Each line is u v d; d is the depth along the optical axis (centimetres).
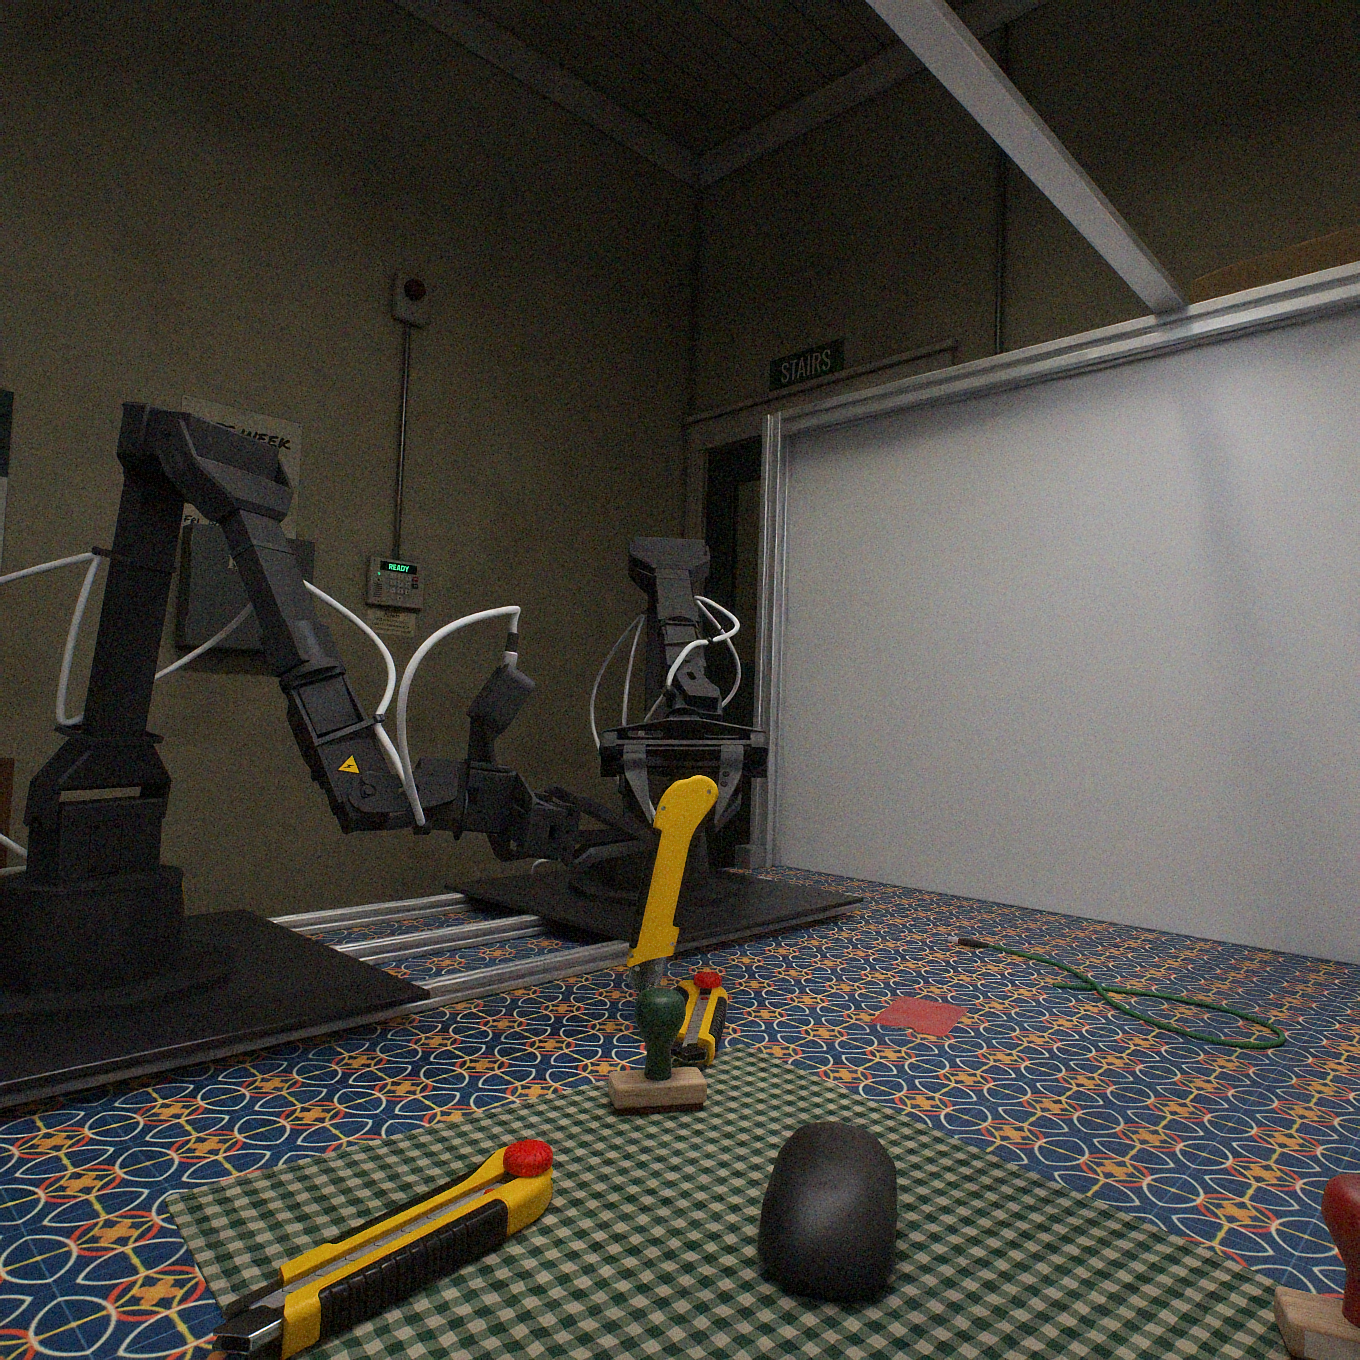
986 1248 43.6
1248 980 93.5
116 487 218.0
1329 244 184.3
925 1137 55.1
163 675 78.6
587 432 319.6
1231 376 113.7
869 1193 41.8
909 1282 40.7
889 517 146.4
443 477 279.6
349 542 258.4
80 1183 46.7
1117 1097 62.4
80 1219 43.5
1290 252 189.0
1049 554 128.1
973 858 133.1
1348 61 208.3
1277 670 108.4
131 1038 59.8
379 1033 69.7
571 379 314.9
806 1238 39.8
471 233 287.7
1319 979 94.9
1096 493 124.2
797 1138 46.9
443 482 279.6
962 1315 38.5
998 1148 54.2
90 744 68.8
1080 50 253.3
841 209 309.3
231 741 235.5
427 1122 55.0
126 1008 64.0
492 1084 60.9
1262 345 111.5
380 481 265.2
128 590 70.6
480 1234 41.3
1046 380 129.7
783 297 325.4
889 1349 36.3
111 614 70.5
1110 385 123.8
